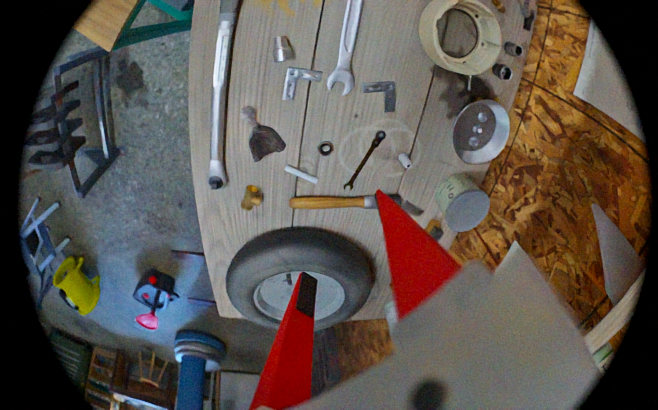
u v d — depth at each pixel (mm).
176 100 1226
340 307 746
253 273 614
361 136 547
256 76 450
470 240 718
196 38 385
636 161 235
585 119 344
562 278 395
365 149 565
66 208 1450
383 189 629
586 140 348
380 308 928
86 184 989
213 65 423
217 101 444
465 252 735
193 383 2110
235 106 477
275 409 90
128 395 2399
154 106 1215
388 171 603
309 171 580
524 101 511
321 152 549
